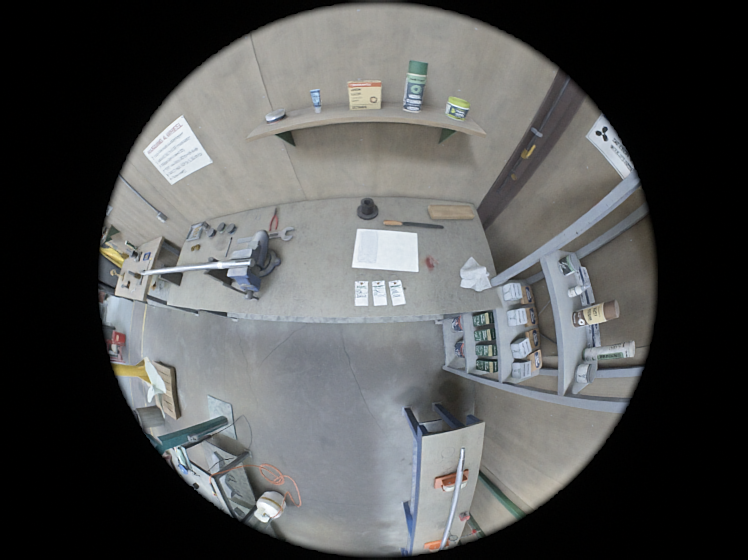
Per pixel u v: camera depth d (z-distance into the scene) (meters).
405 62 0.321
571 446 0.273
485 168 0.791
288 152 0.691
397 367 1.536
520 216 0.934
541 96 0.282
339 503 0.906
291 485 0.957
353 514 0.833
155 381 0.951
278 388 1.405
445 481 0.542
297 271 0.873
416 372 1.521
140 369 0.927
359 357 1.560
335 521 0.750
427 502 0.501
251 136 0.406
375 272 0.881
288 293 0.832
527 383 0.797
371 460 1.179
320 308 0.813
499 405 1.019
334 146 0.704
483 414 1.195
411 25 0.165
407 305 0.830
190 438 0.556
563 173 0.502
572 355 0.365
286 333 1.604
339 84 0.407
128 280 0.772
